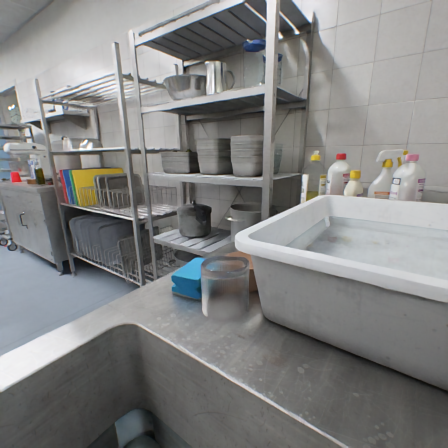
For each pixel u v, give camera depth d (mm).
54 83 2829
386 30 1101
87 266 2768
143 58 1966
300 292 366
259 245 359
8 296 2196
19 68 3244
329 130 1325
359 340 339
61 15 2454
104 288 2305
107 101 2353
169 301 488
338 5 1179
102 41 2196
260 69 1459
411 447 243
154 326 418
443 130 1071
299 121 1402
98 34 2205
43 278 2511
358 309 323
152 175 1562
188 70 1737
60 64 2668
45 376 347
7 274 2608
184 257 1707
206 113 1707
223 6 1050
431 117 1083
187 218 1655
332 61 1244
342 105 1264
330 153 1348
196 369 357
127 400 468
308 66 1302
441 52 1019
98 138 2532
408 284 259
